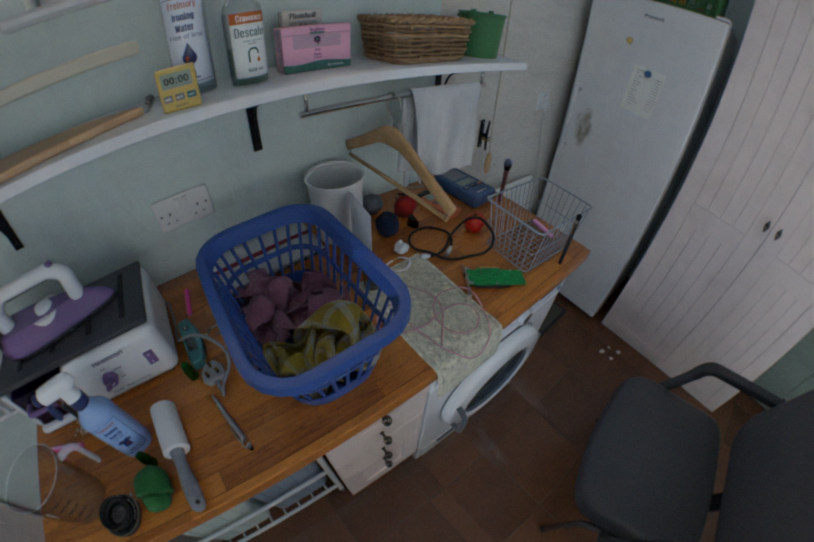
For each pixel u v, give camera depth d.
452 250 0.943
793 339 0.969
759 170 0.934
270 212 0.694
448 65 0.715
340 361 0.445
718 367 0.940
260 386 0.406
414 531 1.089
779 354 1.039
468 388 0.940
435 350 0.695
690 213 1.255
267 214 0.687
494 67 0.805
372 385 0.632
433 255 0.911
